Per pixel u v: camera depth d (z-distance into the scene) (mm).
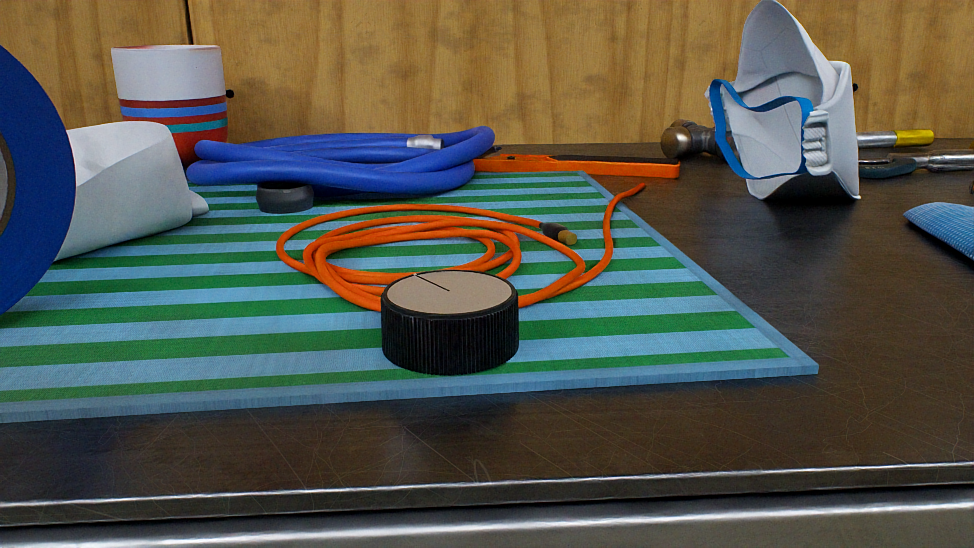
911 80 746
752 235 432
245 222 448
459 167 532
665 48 720
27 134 287
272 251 393
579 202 493
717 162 643
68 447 222
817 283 355
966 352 283
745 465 213
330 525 205
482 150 553
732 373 261
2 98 279
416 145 656
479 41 706
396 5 691
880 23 726
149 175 386
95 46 685
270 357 272
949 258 391
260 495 202
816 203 504
